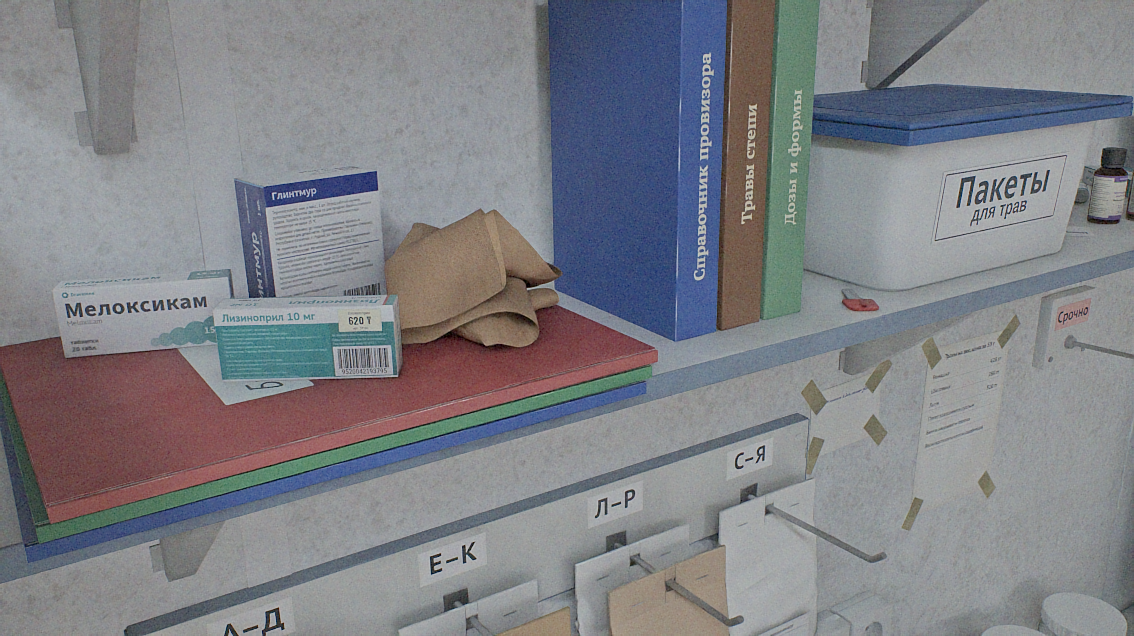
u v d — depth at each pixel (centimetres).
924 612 121.6
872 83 91.3
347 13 64.2
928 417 111.3
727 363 60.5
